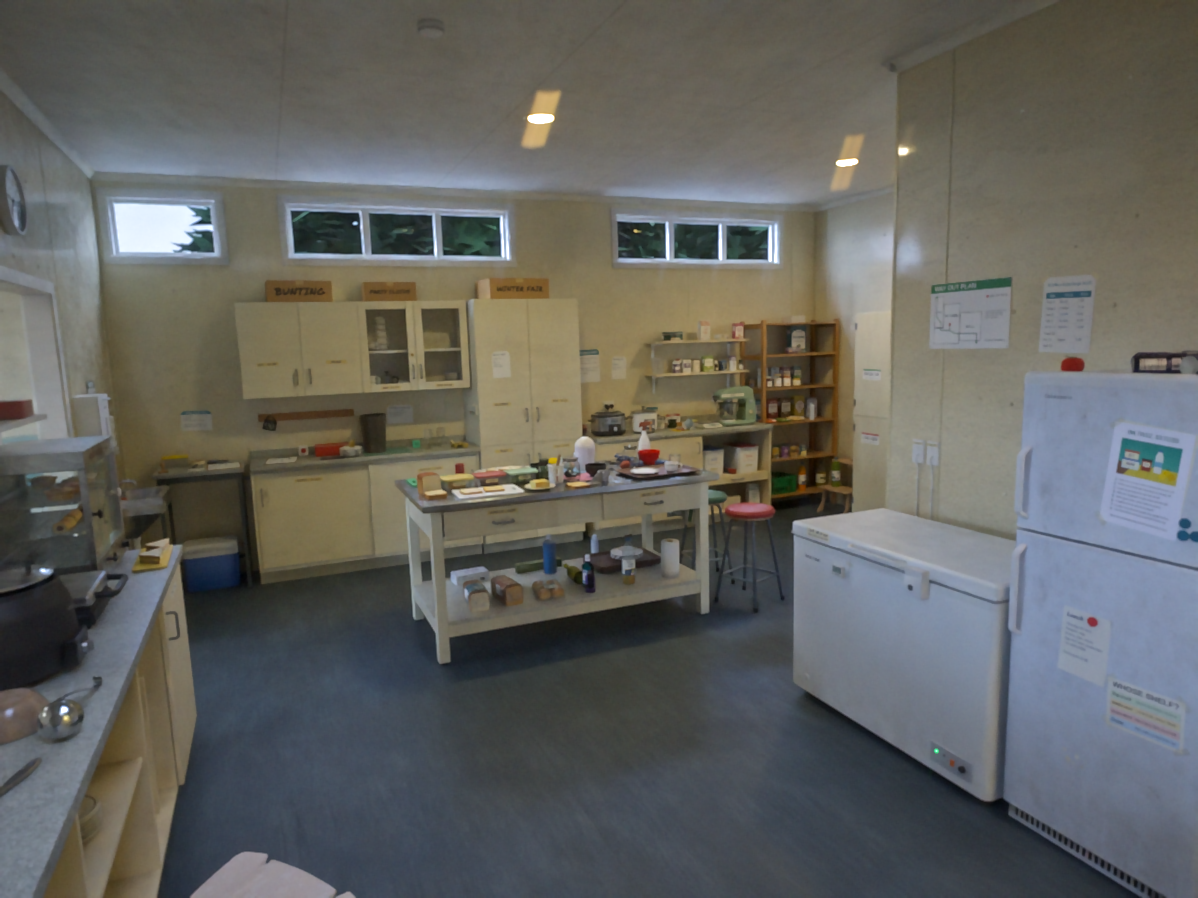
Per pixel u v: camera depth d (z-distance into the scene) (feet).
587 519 14.300
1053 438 7.796
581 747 10.660
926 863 8.111
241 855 8.526
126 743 7.574
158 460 18.714
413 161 17.389
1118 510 7.252
